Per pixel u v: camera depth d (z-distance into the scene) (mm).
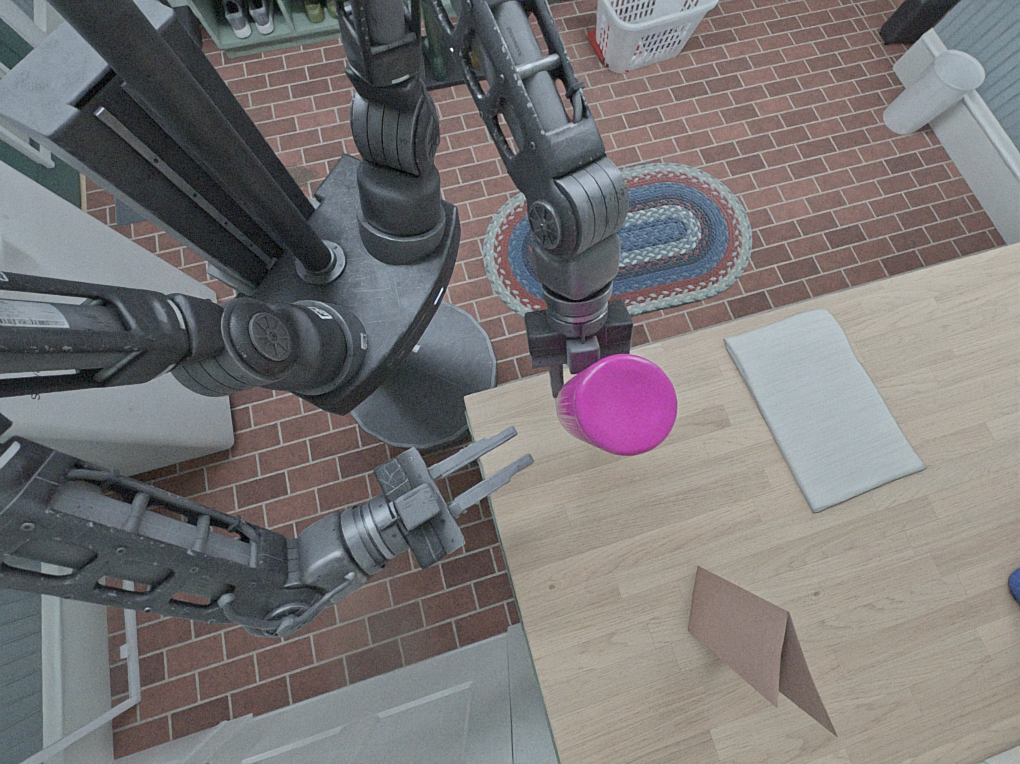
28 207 982
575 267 314
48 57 390
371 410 1359
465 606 1448
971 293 721
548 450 631
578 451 632
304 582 332
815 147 1994
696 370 670
